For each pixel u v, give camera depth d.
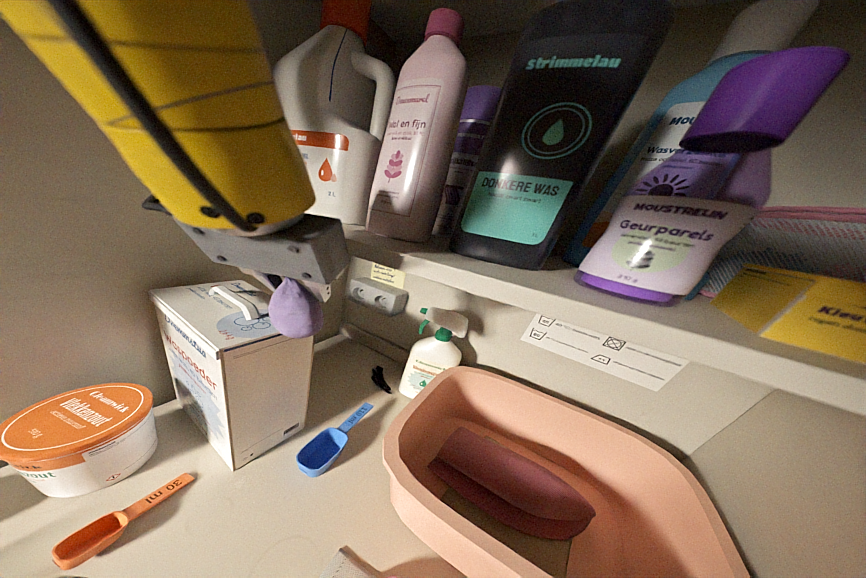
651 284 0.171
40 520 0.274
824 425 0.267
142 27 0.075
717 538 0.265
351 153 0.298
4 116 0.225
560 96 0.179
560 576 0.296
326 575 0.265
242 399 0.301
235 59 0.092
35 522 0.272
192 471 0.342
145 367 0.404
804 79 0.130
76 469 0.275
